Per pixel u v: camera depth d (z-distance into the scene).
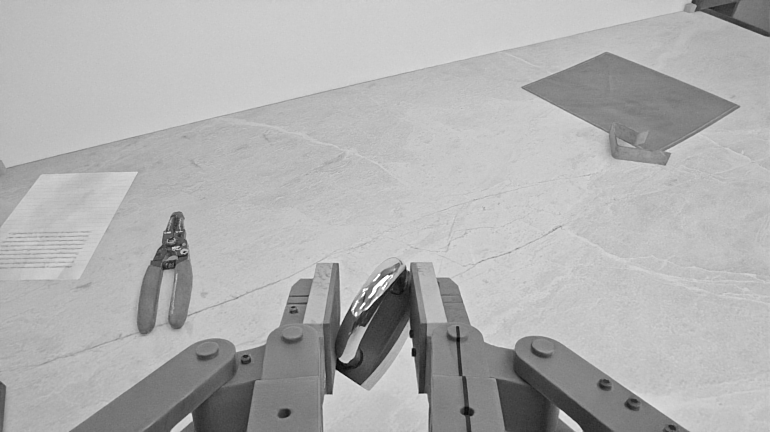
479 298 0.557
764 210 0.659
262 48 0.822
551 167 0.737
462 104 0.880
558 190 0.697
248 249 0.619
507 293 0.561
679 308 0.541
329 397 0.470
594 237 0.626
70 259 0.609
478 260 0.600
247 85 0.850
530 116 0.847
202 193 0.703
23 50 0.676
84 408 0.464
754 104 0.871
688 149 0.768
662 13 1.192
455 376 0.097
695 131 0.805
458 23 0.959
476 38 0.998
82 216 0.668
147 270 0.576
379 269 0.138
